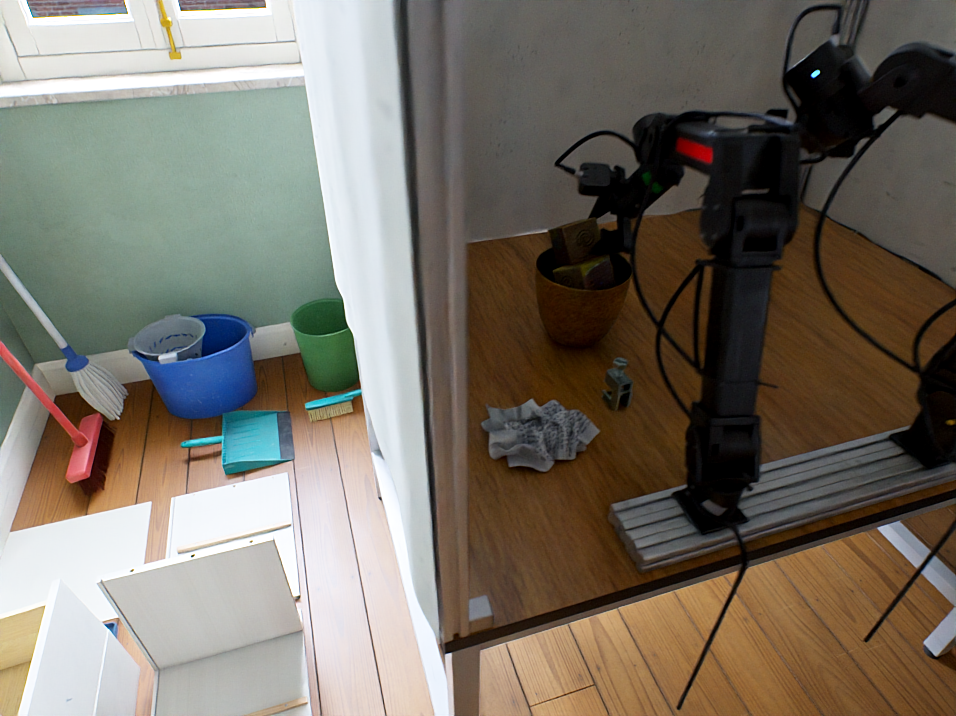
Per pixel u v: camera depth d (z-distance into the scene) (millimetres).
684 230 1532
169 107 1817
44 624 1141
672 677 1448
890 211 1431
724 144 641
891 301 1274
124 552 1708
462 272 411
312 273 2272
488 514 839
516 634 758
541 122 1360
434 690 1212
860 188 1498
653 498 824
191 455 2002
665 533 780
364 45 367
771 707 1397
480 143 1346
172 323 2121
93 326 2138
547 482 885
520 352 1130
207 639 1427
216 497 1846
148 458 1991
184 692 1401
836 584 1643
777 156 670
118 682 1333
